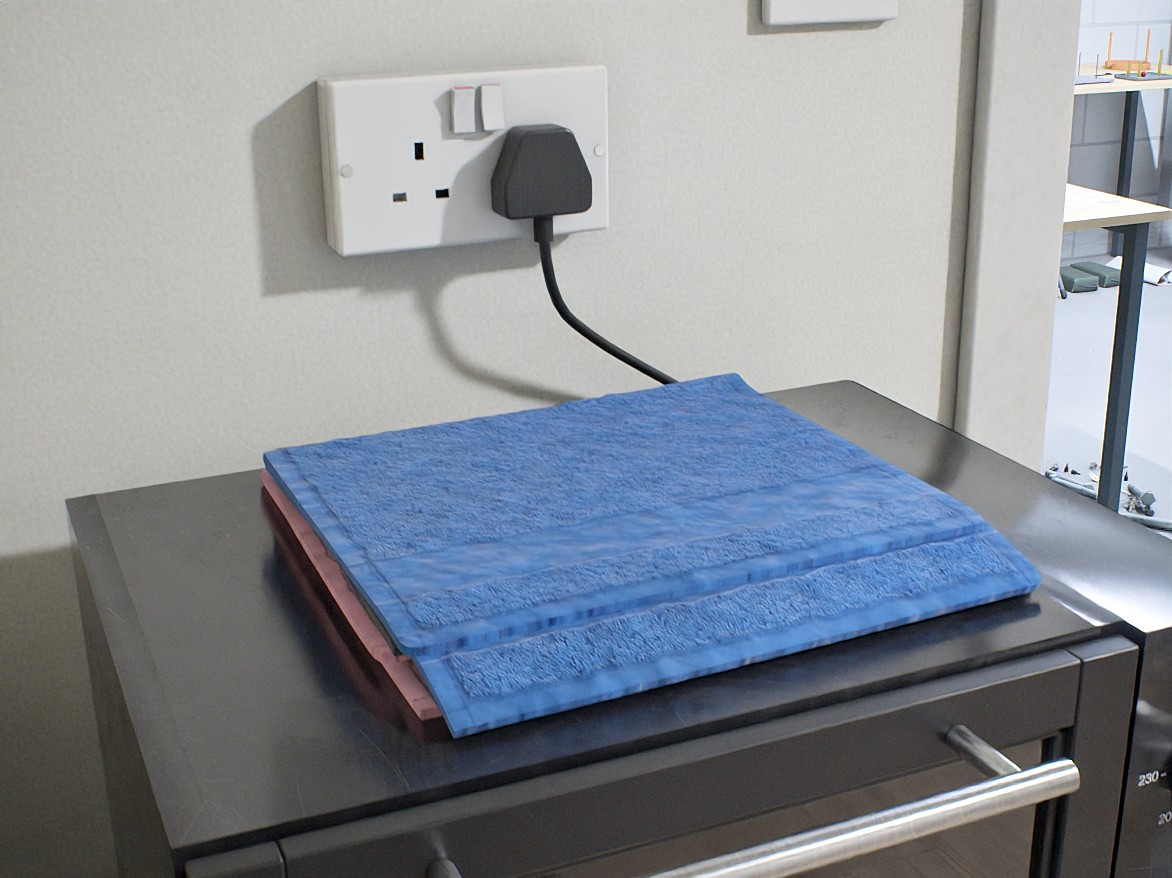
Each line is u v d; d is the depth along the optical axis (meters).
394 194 0.768
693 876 0.466
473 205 0.778
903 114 0.897
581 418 0.753
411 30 0.766
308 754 0.505
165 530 0.686
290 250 0.776
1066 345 4.883
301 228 0.774
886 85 0.886
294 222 0.772
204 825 0.466
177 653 0.574
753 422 0.744
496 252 0.821
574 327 0.811
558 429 0.738
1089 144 5.903
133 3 0.710
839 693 0.542
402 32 0.764
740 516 0.632
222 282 0.767
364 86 0.737
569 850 0.496
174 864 0.457
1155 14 5.840
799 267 0.900
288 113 0.754
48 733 0.802
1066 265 5.925
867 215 0.908
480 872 0.485
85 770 0.816
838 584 0.590
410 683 0.542
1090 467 3.832
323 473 0.685
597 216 0.807
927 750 0.547
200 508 0.711
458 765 0.498
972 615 0.595
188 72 0.729
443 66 0.778
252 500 0.719
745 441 0.718
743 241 0.880
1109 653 0.571
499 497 0.655
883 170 0.903
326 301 0.791
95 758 0.817
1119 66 5.547
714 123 0.849
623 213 0.844
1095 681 0.571
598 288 0.852
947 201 0.928
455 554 0.599
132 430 0.771
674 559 0.592
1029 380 0.979
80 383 0.753
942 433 0.796
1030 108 0.915
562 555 0.597
